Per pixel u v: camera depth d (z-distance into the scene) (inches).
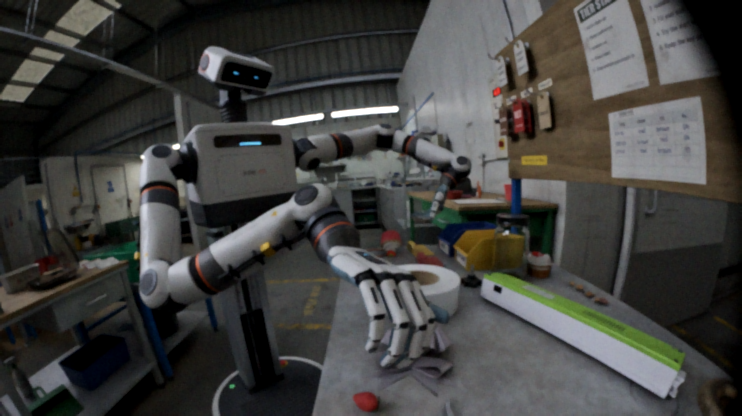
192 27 218.02
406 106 179.02
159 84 153.55
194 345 73.31
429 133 122.40
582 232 39.61
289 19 202.53
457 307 17.18
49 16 123.70
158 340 54.69
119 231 186.98
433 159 32.14
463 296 18.83
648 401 4.97
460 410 9.07
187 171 23.87
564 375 8.75
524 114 21.85
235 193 26.00
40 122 280.17
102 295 41.49
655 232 30.72
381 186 177.38
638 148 9.09
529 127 21.52
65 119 277.64
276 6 199.95
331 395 11.41
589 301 13.60
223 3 199.80
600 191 36.34
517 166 26.43
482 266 23.04
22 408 22.41
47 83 210.66
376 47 197.94
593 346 8.77
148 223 18.91
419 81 132.29
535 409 7.76
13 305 26.39
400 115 208.00
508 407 8.39
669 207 28.00
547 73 16.69
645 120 7.85
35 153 292.71
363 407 9.72
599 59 9.99
